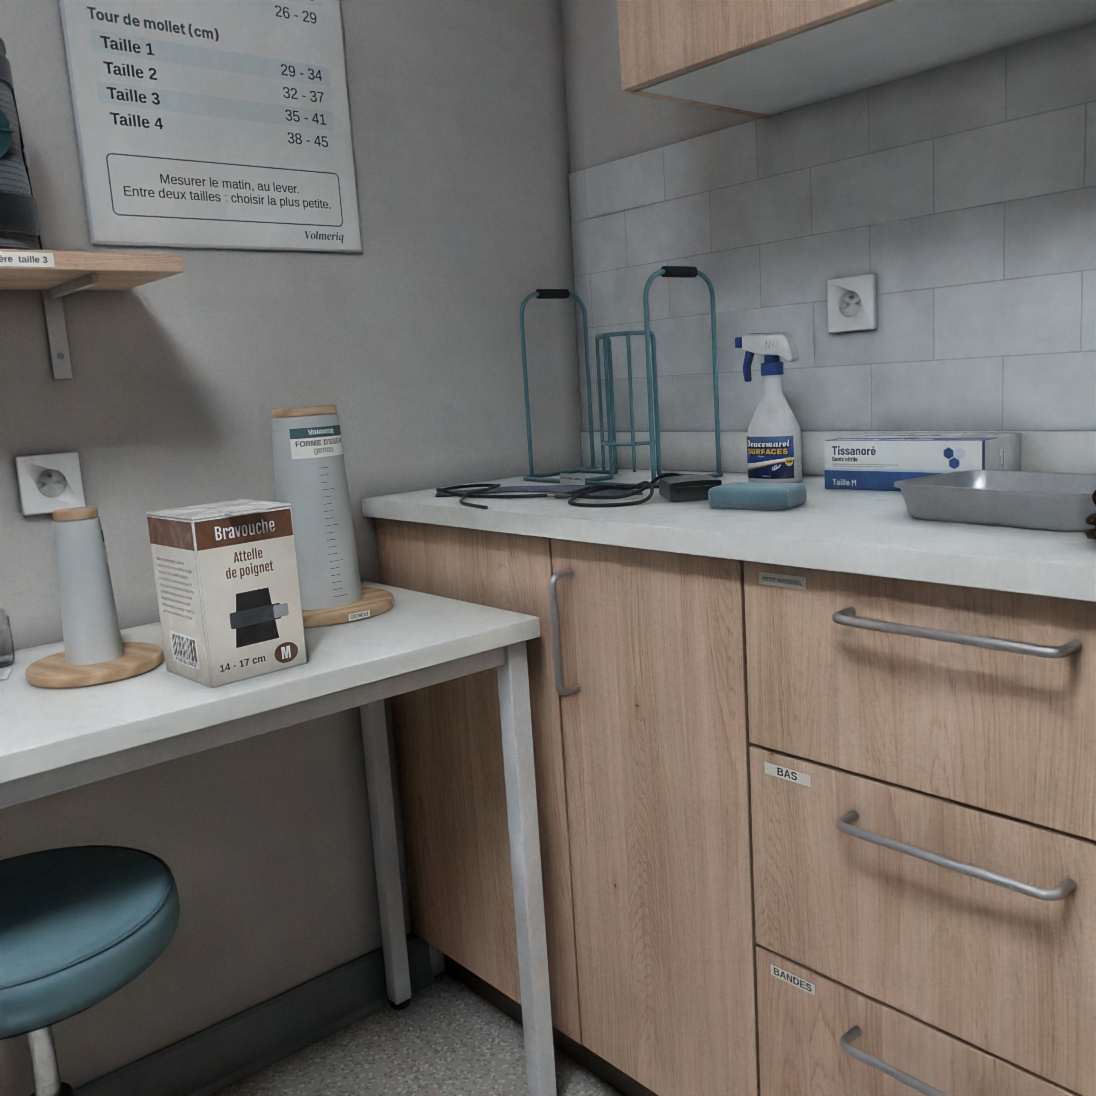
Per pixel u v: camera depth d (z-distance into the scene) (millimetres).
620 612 1308
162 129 1457
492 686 1550
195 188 1494
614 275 1902
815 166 1549
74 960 1032
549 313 1955
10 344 1359
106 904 1136
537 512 1394
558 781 1462
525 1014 1488
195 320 1516
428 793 1743
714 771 1226
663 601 1247
